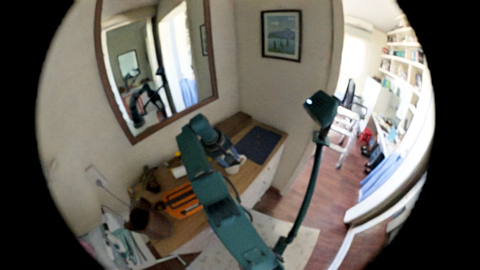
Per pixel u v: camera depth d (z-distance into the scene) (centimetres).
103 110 31.5
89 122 26.4
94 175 27.6
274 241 30.1
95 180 27.6
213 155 35.9
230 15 61.3
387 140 78.5
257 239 15.1
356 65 198.8
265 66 71.5
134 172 49.7
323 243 57.4
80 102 20.9
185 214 37.4
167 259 48.2
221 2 52.0
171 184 53.5
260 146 73.8
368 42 137.5
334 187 112.8
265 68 72.3
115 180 39.9
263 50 65.3
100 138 32.1
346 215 72.8
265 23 55.5
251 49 71.5
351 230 49.1
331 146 138.8
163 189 50.5
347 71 227.2
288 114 76.6
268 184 114.8
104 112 32.0
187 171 21.5
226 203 17.7
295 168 92.6
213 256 25.7
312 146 71.8
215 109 84.0
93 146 29.0
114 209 37.4
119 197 41.7
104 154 34.4
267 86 77.8
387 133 87.9
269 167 70.7
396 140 63.4
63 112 12.9
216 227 15.6
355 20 125.7
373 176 73.5
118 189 41.4
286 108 75.7
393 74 80.8
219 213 16.5
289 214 100.5
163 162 62.5
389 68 97.4
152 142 55.6
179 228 34.8
